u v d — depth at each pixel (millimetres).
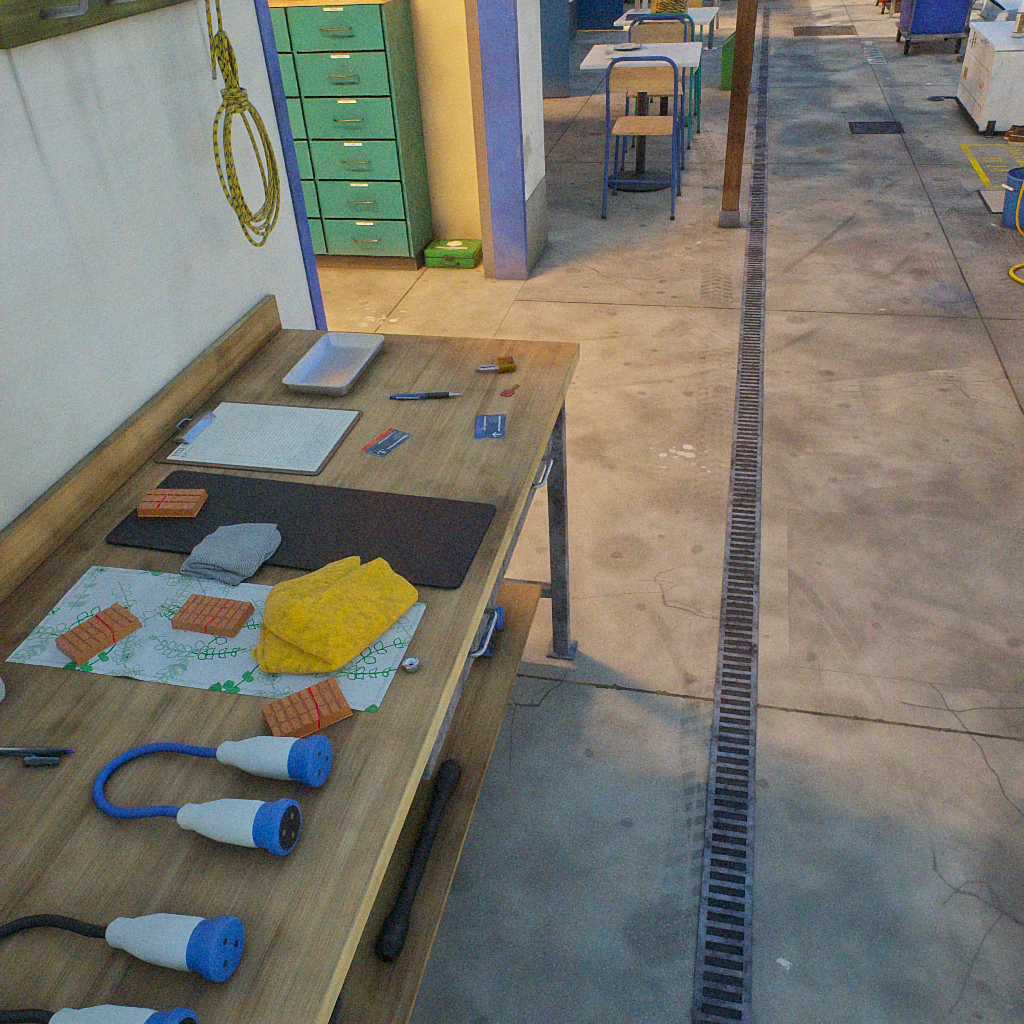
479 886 1863
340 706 1102
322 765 1018
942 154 5944
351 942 889
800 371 3606
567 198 5603
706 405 3426
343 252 4718
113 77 1482
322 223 4681
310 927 889
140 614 1283
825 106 7188
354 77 4198
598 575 2649
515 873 1883
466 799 1758
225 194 1685
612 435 3285
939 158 5874
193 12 1677
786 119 6920
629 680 2306
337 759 1056
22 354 1344
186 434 1665
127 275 1561
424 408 1731
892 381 3500
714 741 2130
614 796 2024
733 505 2894
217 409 1763
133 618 1252
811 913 1779
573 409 3455
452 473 1540
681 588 2583
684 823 1958
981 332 3802
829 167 5842
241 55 1846
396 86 4228
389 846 978
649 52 5374
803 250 4676
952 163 5770
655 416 3379
